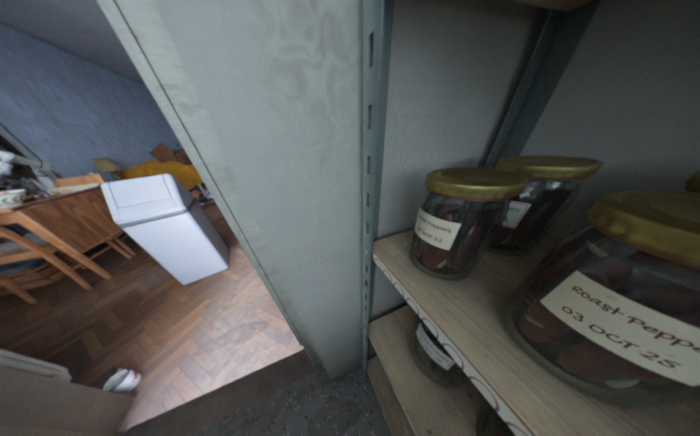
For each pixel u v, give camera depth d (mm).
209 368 792
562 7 187
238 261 1504
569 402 109
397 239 288
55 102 2272
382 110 182
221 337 916
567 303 102
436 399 331
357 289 392
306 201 224
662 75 163
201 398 693
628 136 187
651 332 77
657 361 80
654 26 161
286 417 630
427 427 301
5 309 1237
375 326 465
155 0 109
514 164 186
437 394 337
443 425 301
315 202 230
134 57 221
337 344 523
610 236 87
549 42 214
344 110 183
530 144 261
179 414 656
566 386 115
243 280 1287
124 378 719
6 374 457
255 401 677
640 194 97
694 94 153
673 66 158
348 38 153
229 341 894
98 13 1985
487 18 187
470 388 340
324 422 611
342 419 613
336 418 617
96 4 1867
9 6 1791
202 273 1314
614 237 85
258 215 210
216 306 1098
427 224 182
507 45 212
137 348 903
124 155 3061
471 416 308
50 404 512
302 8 133
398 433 509
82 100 2614
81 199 1334
